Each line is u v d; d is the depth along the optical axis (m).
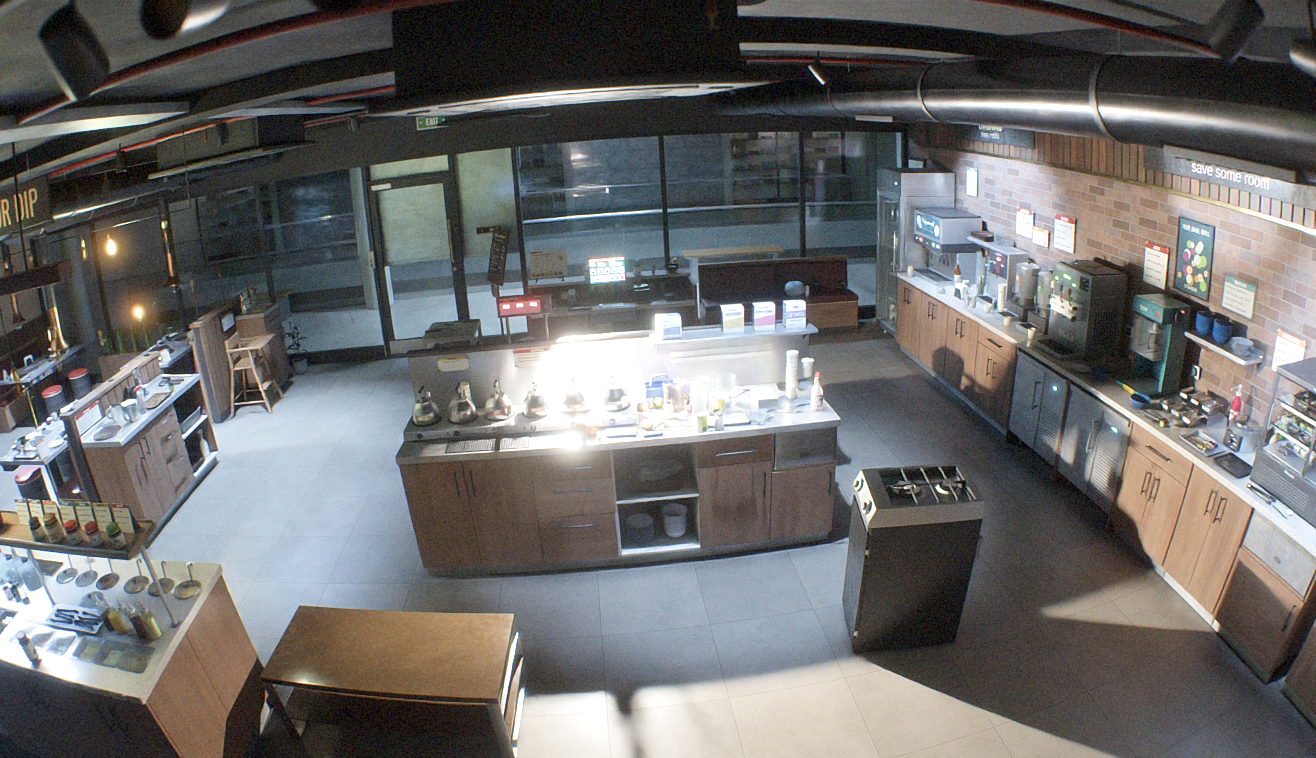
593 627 3.801
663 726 3.049
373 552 4.537
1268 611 2.363
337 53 2.101
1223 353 3.312
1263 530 2.507
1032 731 2.630
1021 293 5.653
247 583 4.091
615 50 1.522
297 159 7.745
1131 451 3.792
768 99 5.235
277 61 1.967
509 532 4.168
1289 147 0.950
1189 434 3.359
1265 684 2.283
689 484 4.326
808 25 2.337
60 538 2.099
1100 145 4.661
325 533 4.753
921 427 5.923
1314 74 0.697
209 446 5.799
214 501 5.145
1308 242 2.625
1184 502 3.228
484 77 1.512
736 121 8.163
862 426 6.045
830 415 4.177
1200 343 3.656
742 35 2.332
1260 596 2.452
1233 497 2.785
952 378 6.463
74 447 4.115
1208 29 0.718
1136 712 2.516
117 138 2.165
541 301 4.375
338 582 4.182
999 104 2.184
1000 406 5.569
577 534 4.213
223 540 4.581
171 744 2.005
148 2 0.519
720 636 3.668
